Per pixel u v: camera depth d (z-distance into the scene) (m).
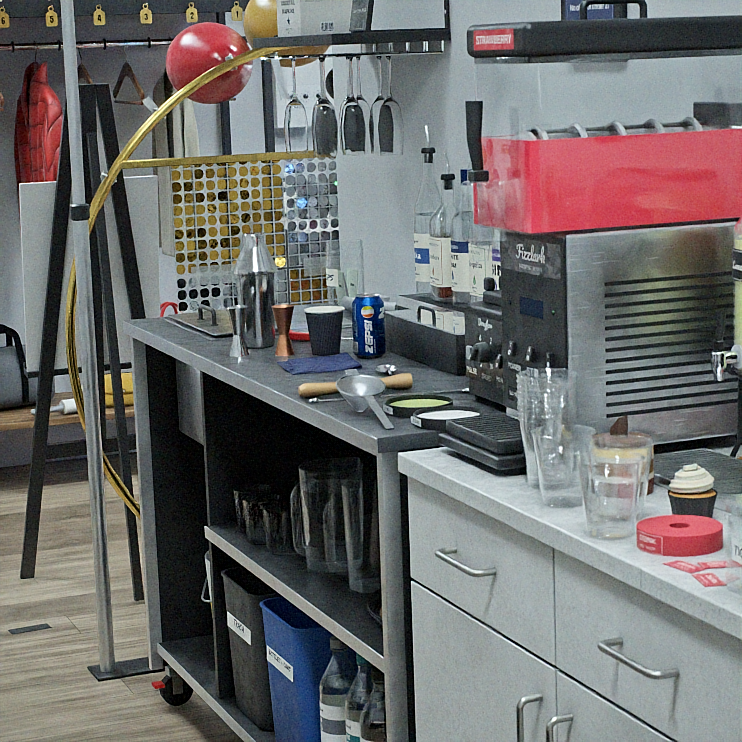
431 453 2.846
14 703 4.474
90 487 4.580
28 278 5.336
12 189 6.966
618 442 2.520
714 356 2.609
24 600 5.326
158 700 4.459
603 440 2.537
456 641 2.743
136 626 5.046
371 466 4.037
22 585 5.480
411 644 2.962
